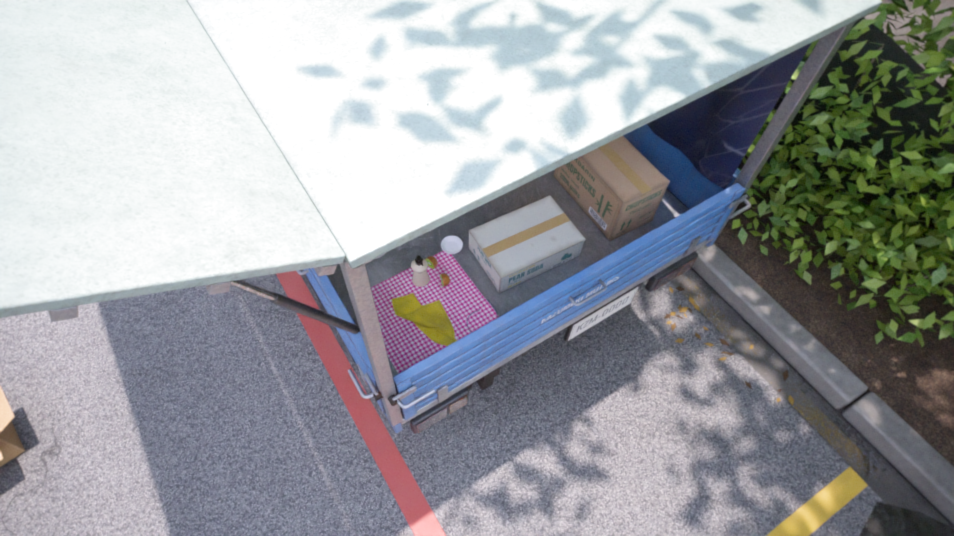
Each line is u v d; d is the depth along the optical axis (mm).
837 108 2898
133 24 1427
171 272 945
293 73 1458
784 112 1962
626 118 1355
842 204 2642
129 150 1108
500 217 2427
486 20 1572
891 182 2626
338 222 1194
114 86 1228
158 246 973
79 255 901
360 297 1317
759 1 1607
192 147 1186
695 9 1590
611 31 1539
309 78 1446
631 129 1364
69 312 865
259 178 1198
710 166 2319
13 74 1133
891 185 2708
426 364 1857
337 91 1418
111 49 1318
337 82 1437
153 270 935
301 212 1174
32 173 979
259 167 1224
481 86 1423
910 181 2598
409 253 2486
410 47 1511
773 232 3129
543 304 1995
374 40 1529
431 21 1572
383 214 1205
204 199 1093
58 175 998
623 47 1501
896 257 2636
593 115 1362
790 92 1910
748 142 2123
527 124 1348
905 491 2685
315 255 1102
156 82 1295
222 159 1196
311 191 1241
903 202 2759
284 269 1064
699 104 2255
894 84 2675
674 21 1560
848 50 2774
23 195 940
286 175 1240
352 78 1445
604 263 2064
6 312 804
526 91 1411
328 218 1200
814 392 2953
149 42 1398
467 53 1494
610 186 2342
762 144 2096
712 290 3292
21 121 1053
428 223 1192
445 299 2357
